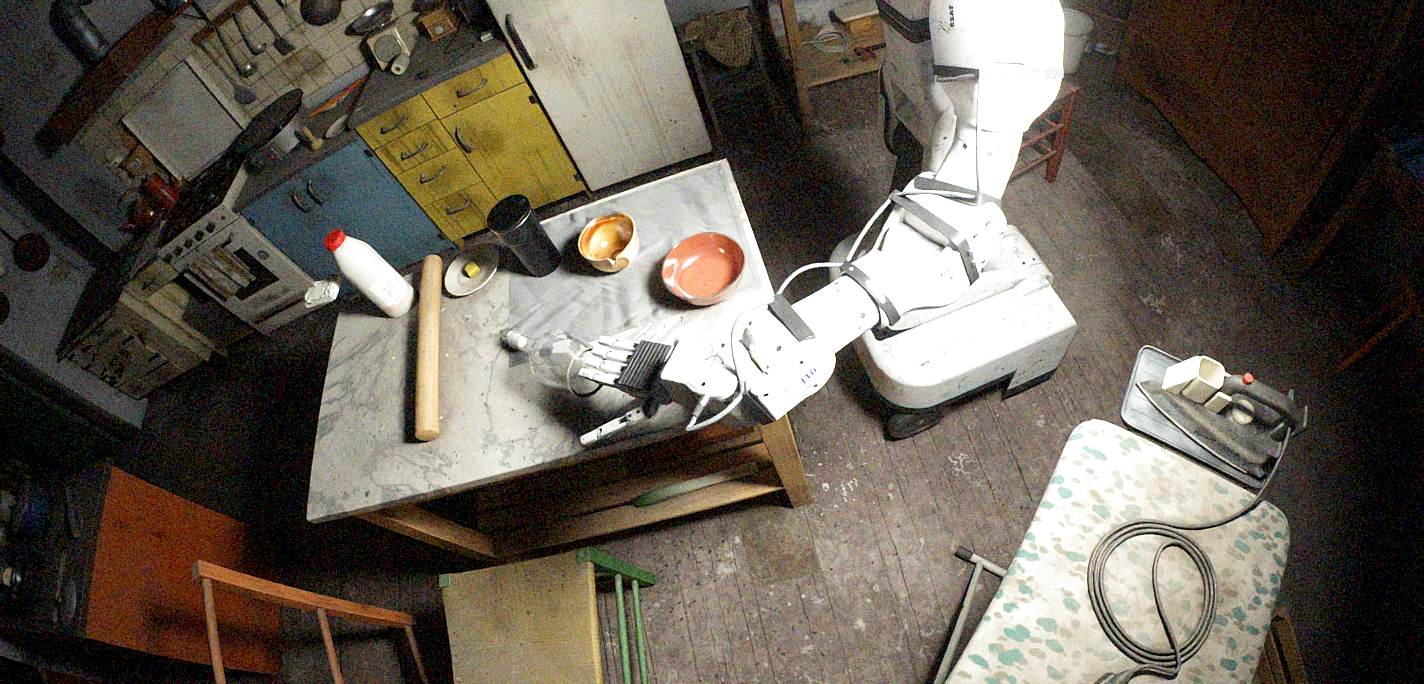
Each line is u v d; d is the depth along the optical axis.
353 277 1.058
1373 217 1.187
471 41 1.861
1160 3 1.588
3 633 1.220
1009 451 1.509
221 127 2.046
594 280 1.093
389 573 1.767
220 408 2.502
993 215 0.637
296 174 1.905
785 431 1.091
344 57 2.069
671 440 1.540
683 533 1.627
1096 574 0.588
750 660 1.396
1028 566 0.625
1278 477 1.193
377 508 0.972
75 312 2.229
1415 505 0.927
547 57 1.795
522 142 2.118
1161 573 0.564
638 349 0.793
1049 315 1.286
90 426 2.396
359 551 1.840
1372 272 1.295
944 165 0.674
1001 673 0.569
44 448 2.302
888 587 1.410
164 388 2.812
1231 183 1.613
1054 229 1.836
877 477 1.574
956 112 0.627
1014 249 1.408
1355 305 1.320
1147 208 1.779
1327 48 0.931
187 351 2.478
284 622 1.746
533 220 1.024
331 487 0.999
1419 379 1.089
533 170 2.246
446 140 2.018
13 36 1.137
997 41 0.530
